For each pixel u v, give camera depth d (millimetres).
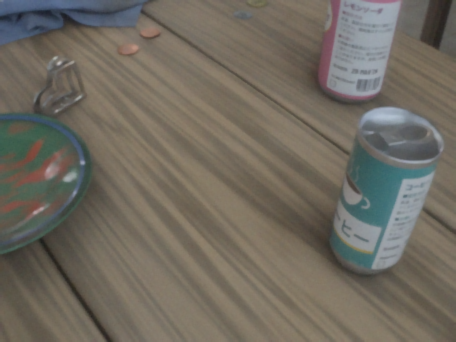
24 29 596
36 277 336
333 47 470
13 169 403
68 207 355
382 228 310
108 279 339
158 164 425
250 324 318
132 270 345
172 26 610
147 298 329
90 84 510
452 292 340
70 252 354
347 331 316
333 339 312
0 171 401
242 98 501
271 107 492
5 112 471
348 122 480
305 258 359
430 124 304
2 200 377
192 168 423
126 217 381
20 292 326
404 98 517
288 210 393
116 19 618
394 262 338
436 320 323
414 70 562
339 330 317
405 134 300
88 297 327
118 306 324
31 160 411
